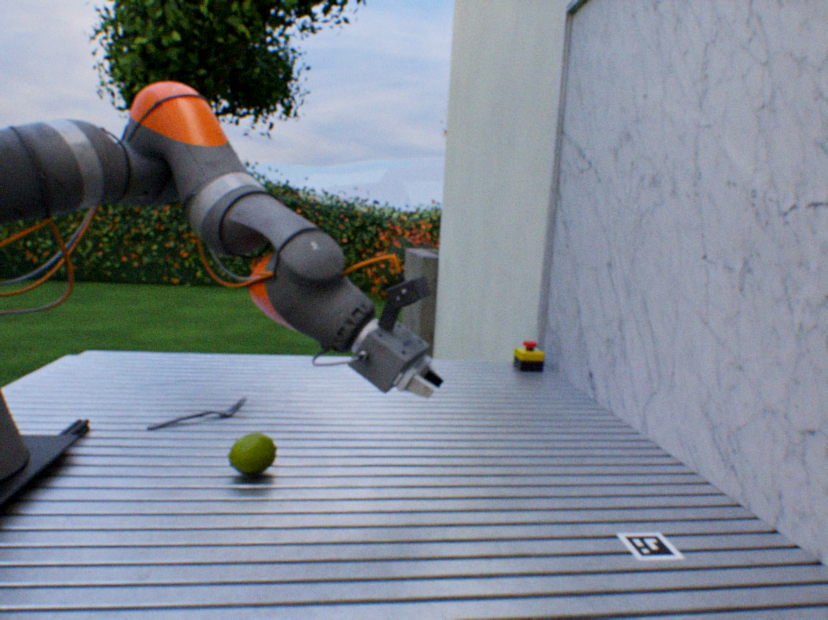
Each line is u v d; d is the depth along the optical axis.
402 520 0.770
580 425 1.188
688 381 1.006
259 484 0.850
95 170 0.861
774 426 0.802
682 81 1.049
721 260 0.928
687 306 1.016
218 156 0.947
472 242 2.941
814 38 0.750
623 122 1.270
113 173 0.895
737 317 0.886
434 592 0.621
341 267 0.870
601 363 1.343
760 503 0.823
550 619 0.593
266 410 1.177
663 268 1.096
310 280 0.839
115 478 0.842
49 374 1.338
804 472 0.747
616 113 1.304
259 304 0.907
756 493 0.832
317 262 0.844
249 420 1.113
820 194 0.736
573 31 1.566
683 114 1.044
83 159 0.844
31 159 0.799
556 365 1.618
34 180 0.812
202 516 0.751
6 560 0.630
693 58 1.017
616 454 1.040
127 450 0.942
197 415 1.091
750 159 0.867
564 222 1.593
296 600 0.596
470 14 3.159
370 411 1.206
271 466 0.921
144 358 1.535
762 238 0.838
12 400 1.147
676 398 1.040
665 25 1.110
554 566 0.681
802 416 0.754
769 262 0.822
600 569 0.680
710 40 0.970
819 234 0.736
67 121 0.859
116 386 1.279
